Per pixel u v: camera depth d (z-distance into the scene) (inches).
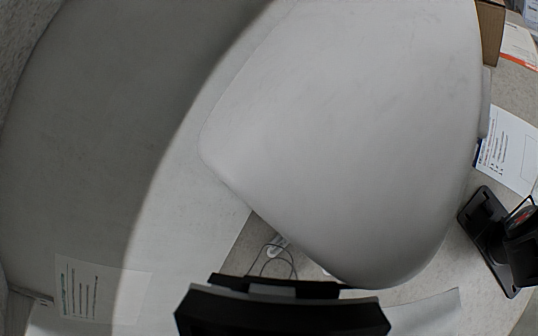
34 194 4.69
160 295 12.63
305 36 5.83
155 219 11.01
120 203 9.03
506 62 6.63
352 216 3.02
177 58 8.86
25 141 3.88
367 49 4.06
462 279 6.26
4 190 2.87
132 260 10.27
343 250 2.88
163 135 9.94
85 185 7.21
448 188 2.23
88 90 6.08
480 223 6.53
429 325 5.92
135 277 10.61
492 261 5.08
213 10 8.90
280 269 13.47
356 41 4.38
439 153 2.45
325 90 4.37
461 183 2.15
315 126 4.16
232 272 15.85
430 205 2.31
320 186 3.58
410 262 2.25
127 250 9.89
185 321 2.38
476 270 5.88
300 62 5.36
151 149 9.67
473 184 7.75
